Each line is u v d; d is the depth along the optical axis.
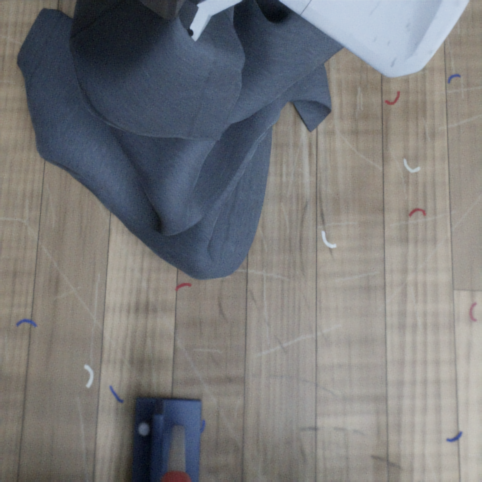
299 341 0.406
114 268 0.409
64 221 0.413
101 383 0.396
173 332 0.403
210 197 0.398
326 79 0.427
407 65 0.254
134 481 0.381
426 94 0.442
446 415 0.402
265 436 0.395
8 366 0.395
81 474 0.385
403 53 0.252
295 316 0.409
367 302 0.413
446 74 0.445
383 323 0.411
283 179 0.425
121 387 0.396
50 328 0.400
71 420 0.391
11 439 0.387
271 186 0.424
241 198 0.418
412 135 0.436
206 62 0.311
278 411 0.398
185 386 0.398
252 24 0.394
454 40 0.450
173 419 0.388
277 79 0.397
